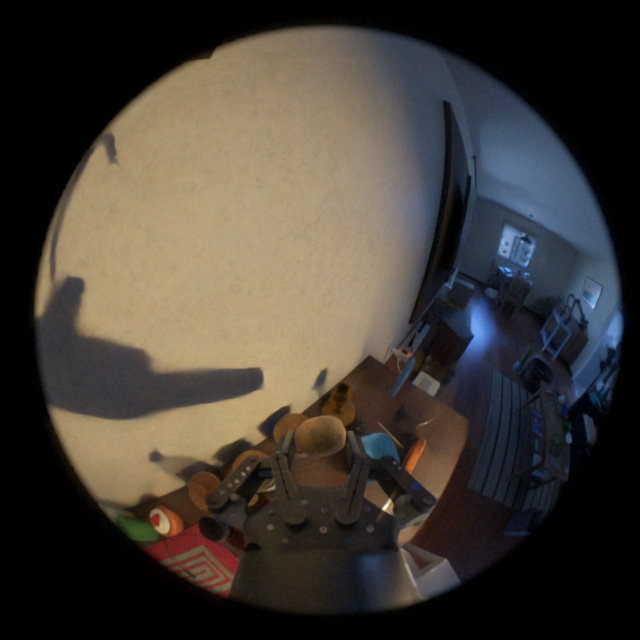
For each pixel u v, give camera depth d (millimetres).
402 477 74
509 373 1233
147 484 88
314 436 117
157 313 94
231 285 139
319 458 285
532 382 961
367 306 363
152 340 96
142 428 95
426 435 311
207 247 107
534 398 672
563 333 1149
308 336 260
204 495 122
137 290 74
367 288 326
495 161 760
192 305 117
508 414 852
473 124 407
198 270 109
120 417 69
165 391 117
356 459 99
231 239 119
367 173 180
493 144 498
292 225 154
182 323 115
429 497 50
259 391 233
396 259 368
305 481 241
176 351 118
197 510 128
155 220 64
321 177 143
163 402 117
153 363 101
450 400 613
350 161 152
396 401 398
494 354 1508
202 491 124
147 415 101
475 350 1590
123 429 71
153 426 108
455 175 424
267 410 271
